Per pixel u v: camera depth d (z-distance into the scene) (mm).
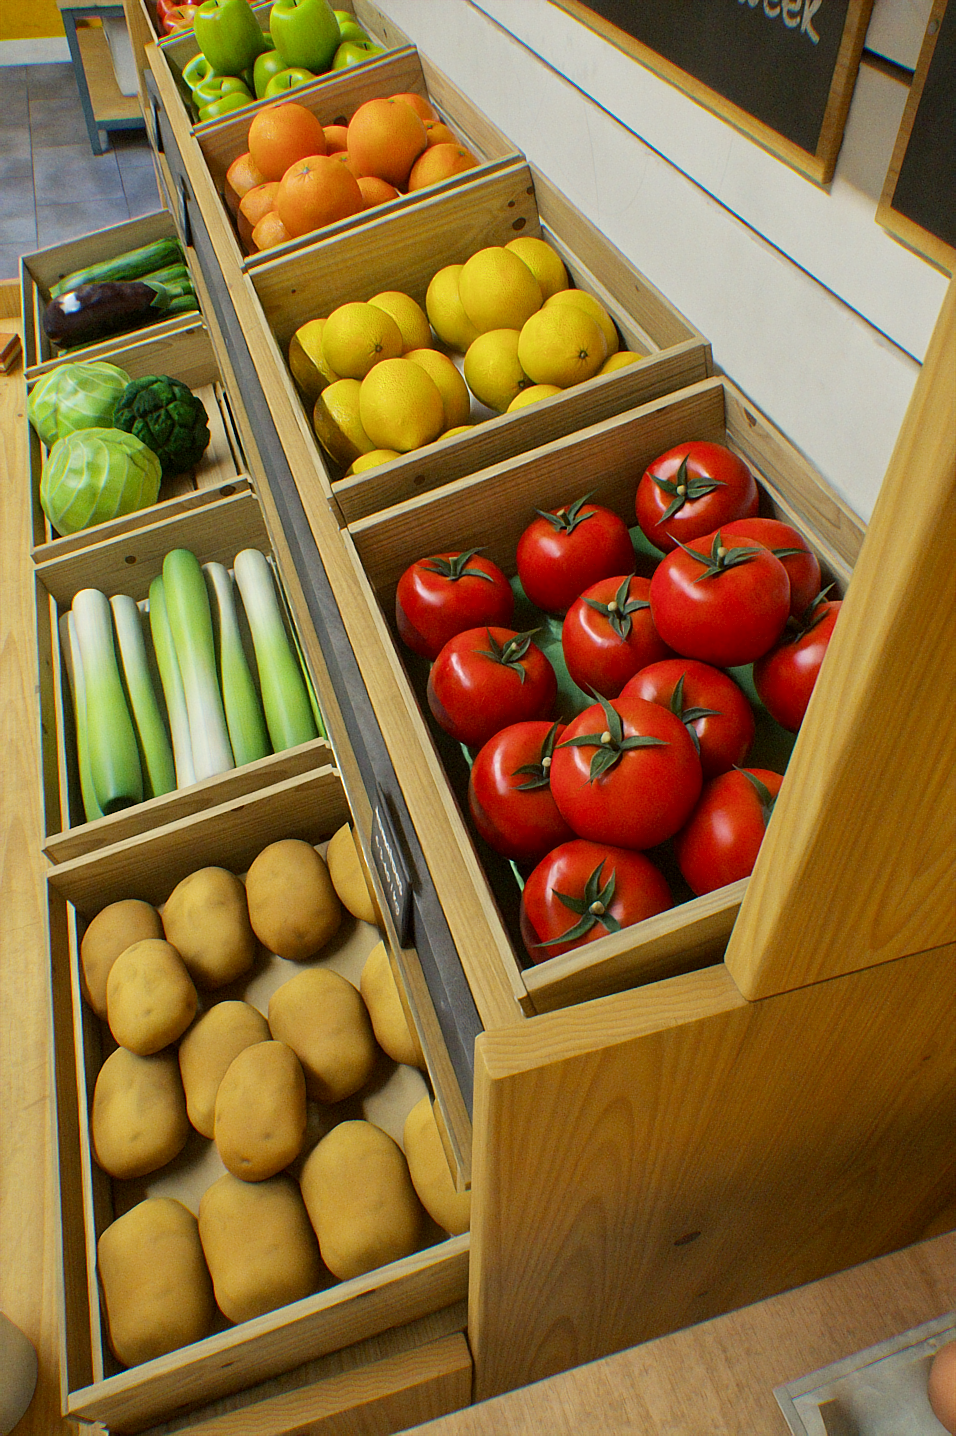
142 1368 618
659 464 629
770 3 638
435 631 611
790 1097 502
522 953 518
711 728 509
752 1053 449
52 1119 732
